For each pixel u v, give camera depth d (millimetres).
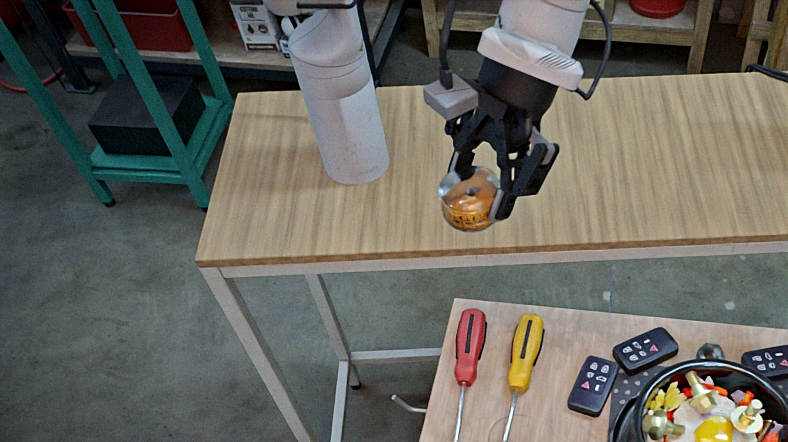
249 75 2397
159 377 1900
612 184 1067
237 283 2069
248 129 1138
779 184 1064
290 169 1089
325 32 905
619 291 2044
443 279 2072
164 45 2372
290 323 1992
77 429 1819
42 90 1915
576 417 904
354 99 963
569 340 967
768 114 1149
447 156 1102
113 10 1713
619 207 1042
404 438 1799
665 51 2639
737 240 1019
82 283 2073
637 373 936
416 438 1799
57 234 2175
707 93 1178
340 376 1740
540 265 2097
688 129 1131
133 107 2096
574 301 2026
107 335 1974
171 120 1977
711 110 1155
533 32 658
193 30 2085
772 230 1016
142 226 2191
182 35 2340
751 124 1136
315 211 1041
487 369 943
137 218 2209
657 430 800
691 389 860
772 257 2107
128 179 2133
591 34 2484
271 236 1016
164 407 1851
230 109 2300
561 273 2080
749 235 1012
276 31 2346
